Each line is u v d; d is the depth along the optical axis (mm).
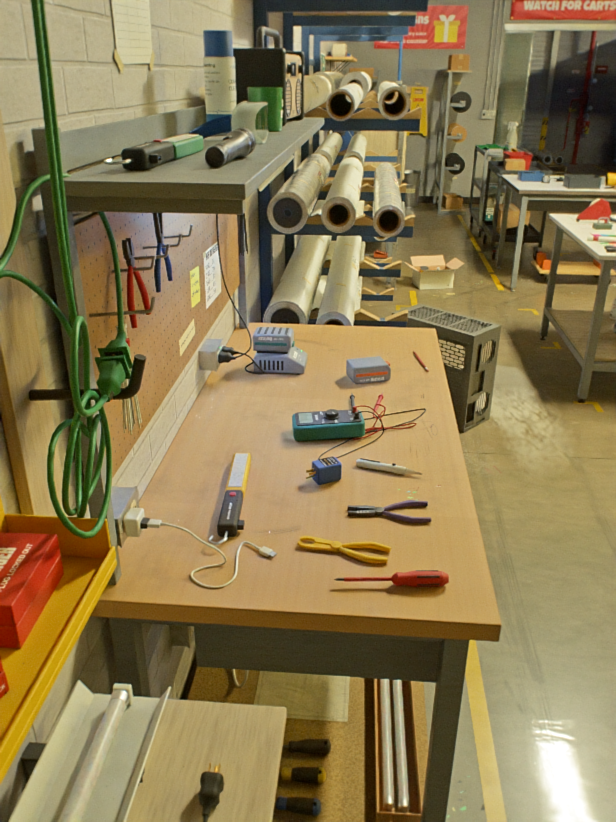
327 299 2866
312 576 1269
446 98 9779
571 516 3057
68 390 935
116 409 1264
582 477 3353
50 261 1033
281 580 1258
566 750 1999
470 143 9999
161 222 1362
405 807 1600
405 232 2889
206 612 1200
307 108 2674
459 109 9102
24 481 946
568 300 5972
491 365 3734
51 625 810
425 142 10043
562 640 2388
